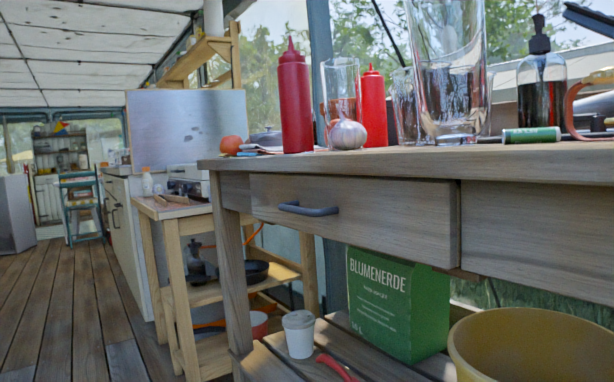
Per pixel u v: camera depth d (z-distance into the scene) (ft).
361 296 3.344
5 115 17.765
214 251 6.103
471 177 1.017
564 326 1.937
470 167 1.012
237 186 2.721
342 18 91.232
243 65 122.339
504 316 2.108
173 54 10.586
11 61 10.486
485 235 1.096
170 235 3.685
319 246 5.254
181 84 8.755
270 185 2.155
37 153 18.046
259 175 2.261
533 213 0.958
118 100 18.502
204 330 4.396
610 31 1.530
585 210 0.841
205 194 3.959
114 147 49.502
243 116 6.143
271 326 5.154
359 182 1.492
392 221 1.362
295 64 1.986
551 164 0.819
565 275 0.899
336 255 4.629
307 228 1.872
